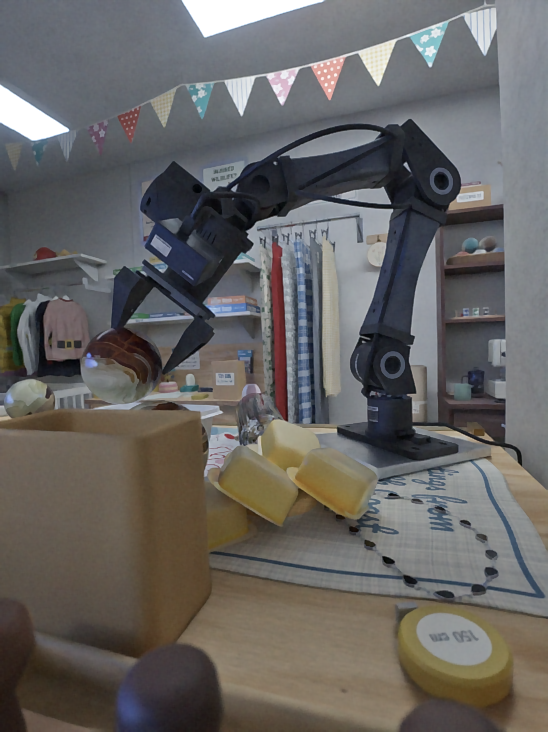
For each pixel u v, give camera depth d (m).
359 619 0.213
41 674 0.172
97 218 2.688
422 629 0.184
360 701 0.161
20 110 1.891
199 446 0.228
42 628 0.201
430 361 2.083
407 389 0.511
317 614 0.218
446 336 2.050
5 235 2.925
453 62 1.726
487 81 1.860
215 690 0.093
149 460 0.181
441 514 0.338
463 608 0.217
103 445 0.179
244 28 1.506
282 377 1.938
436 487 0.403
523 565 0.253
